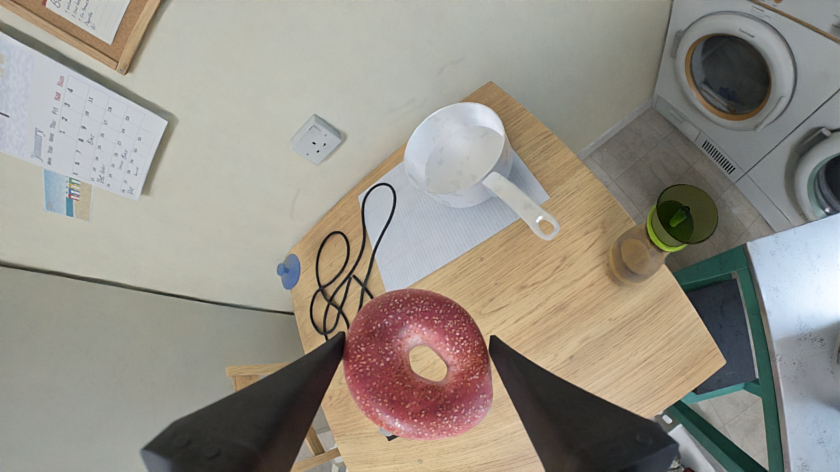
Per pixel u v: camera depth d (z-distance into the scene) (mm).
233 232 591
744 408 484
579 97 796
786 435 127
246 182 509
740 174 674
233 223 570
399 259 537
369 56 437
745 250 239
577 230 400
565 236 406
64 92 144
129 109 227
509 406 354
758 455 387
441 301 151
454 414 111
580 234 395
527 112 510
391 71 486
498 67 583
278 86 392
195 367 538
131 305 446
